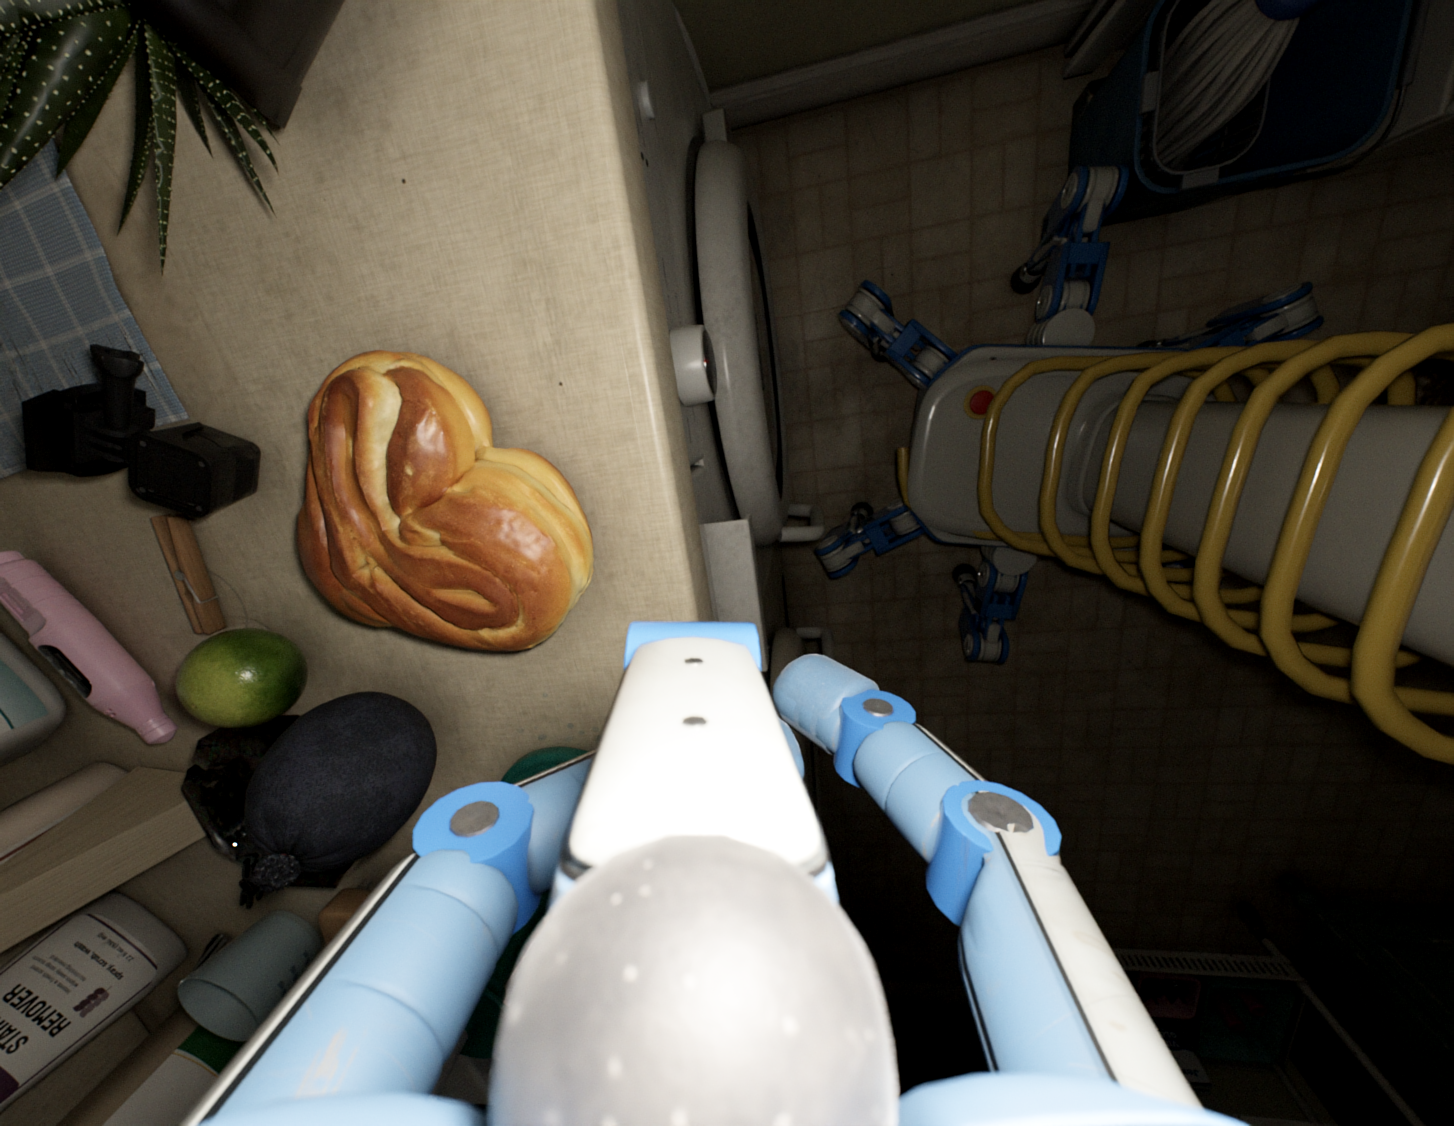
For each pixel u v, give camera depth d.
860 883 1.492
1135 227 0.906
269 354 0.266
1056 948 0.066
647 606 0.279
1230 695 1.145
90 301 0.271
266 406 0.276
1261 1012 1.175
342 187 0.234
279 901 0.423
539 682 0.307
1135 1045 0.056
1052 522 0.679
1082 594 1.126
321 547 0.249
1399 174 0.831
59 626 0.327
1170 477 0.514
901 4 0.720
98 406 0.253
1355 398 0.357
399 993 0.061
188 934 0.462
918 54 0.815
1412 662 0.444
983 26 0.779
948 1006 1.596
